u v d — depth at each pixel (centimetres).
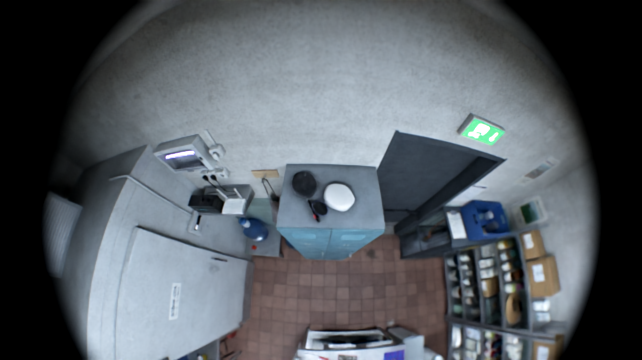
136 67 26.5
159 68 31.6
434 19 22.1
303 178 86.3
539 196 89.7
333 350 126.6
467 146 68.3
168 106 48.8
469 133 56.3
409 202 175.9
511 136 51.3
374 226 80.4
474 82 36.1
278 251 209.6
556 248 65.6
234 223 193.2
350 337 180.3
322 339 179.6
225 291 152.0
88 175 61.8
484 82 34.3
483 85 35.5
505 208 140.4
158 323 61.7
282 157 92.0
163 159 73.1
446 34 24.9
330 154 89.1
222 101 53.7
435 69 37.4
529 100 29.7
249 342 188.3
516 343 73.4
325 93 54.1
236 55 36.8
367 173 94.3
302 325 203.7
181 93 45.1
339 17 27.5
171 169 82.9
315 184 85.2
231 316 156.0
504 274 112.0
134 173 58.8
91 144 48.4
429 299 213.2
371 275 234.5
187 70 36.8
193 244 117.0
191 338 87.1
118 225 49.7
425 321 198.3
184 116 56.5
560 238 62.1
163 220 84.7
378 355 121.1
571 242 49.1
